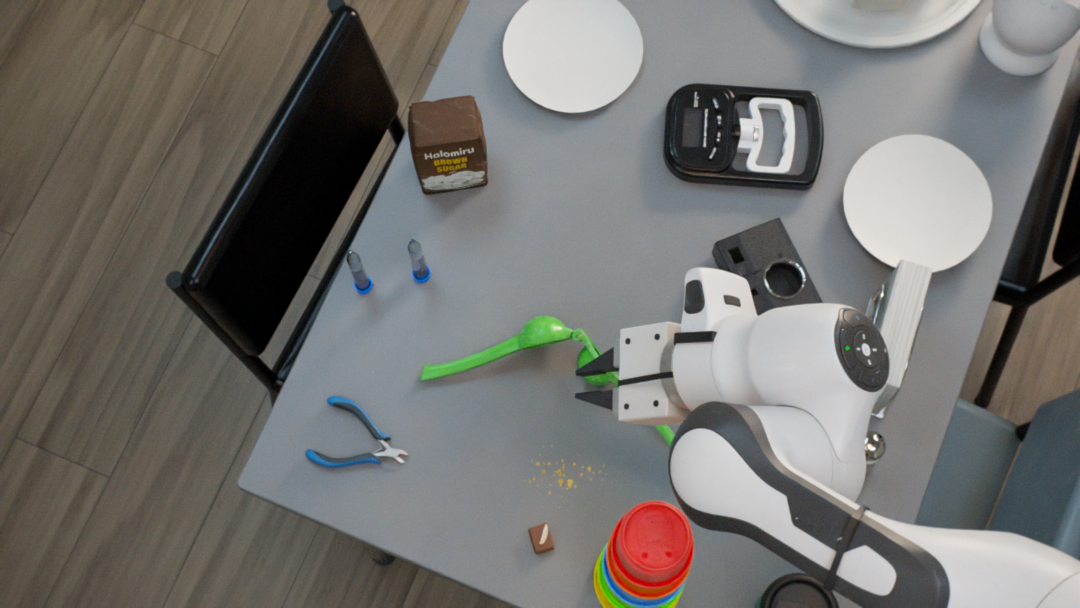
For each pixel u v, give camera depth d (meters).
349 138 1.971
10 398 2.575
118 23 2.798
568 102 1.913
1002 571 1.065
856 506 1.119
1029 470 1.841
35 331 2.612
